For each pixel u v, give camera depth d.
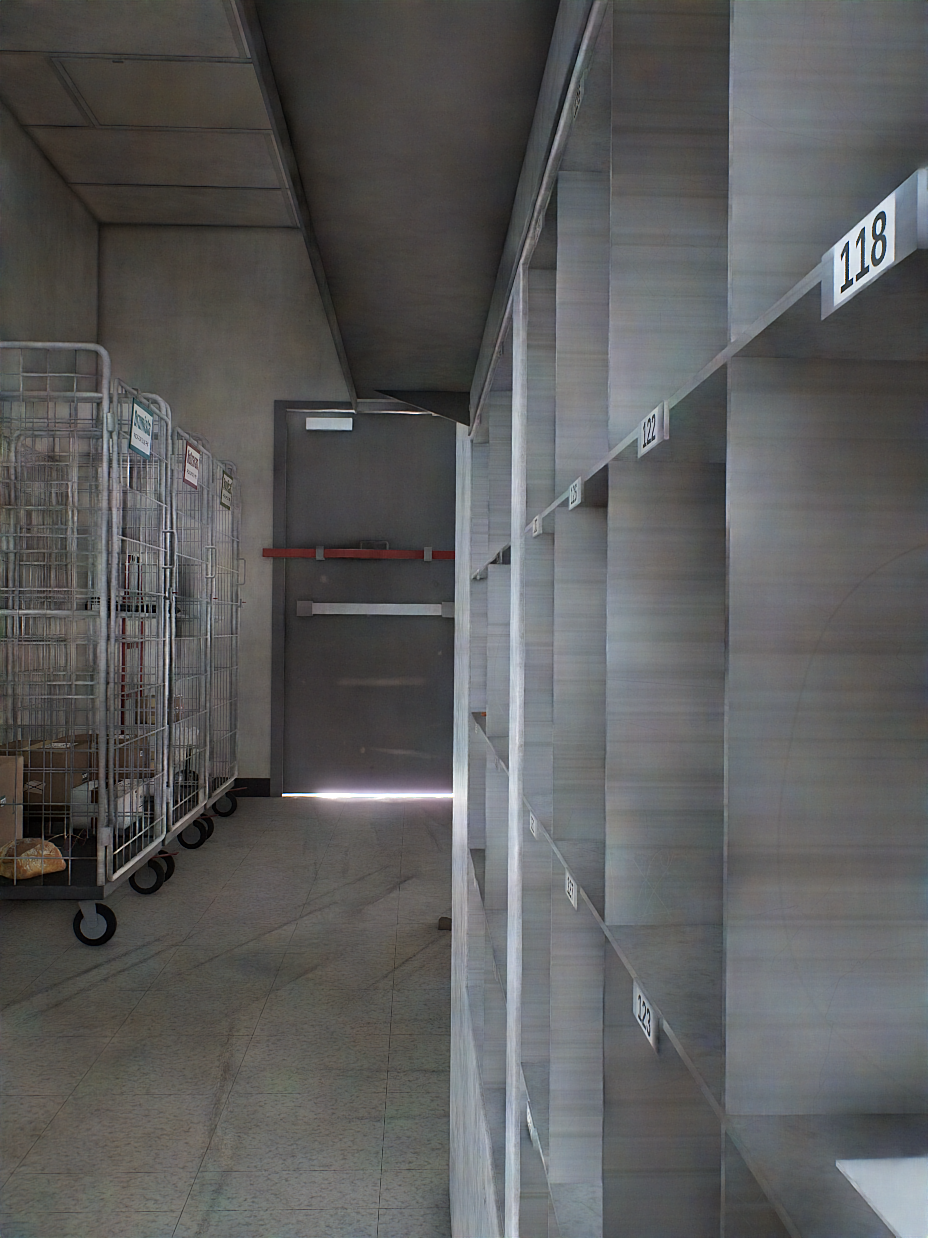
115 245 5.792
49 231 5.016
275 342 5.823
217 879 3.921
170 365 5.800
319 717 5.848
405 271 0.834
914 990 0.233
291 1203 1.732
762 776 0.232
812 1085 0.232
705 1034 0.277
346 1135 1.964
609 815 0.378
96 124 4.624
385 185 0.671
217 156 4.945
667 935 0.366
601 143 0.497
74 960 2.966
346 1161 1.869
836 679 0.233
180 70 4.171
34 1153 1.887
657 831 0.379
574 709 0.526
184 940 3.163
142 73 4.197
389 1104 2.093
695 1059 0.261
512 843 0.693
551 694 0.671
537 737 0.671
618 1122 0.378
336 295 0.897
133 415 3.227
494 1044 1.017
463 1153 1.302
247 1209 1.713
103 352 3.067
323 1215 1.698
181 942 3.143
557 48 0.479
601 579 0.527
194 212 5.622
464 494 1.452
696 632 0.380
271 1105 2.084
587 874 0.455
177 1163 1.857
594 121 0.475
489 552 1.020
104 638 3.064
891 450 0.234
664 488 0.380
